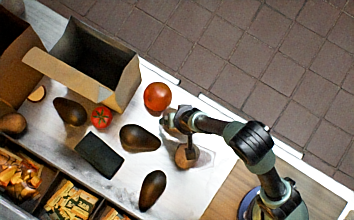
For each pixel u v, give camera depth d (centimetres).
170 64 263.0
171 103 167.6
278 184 121.7
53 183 157.6
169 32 265.7
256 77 263.1
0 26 170.2
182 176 163.8
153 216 161.5
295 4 270.1
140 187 162.9
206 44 265.2
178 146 165.4
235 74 263.1
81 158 163.9
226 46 265.4
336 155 257.7
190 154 146.2
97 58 169.3
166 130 166.1
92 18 265.8
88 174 163.1
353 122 260.7
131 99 167.4
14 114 159.9
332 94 262.9
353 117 261.1
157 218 161.5
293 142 258.3
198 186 163.4
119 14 266.6
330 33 268.0
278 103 261.3
